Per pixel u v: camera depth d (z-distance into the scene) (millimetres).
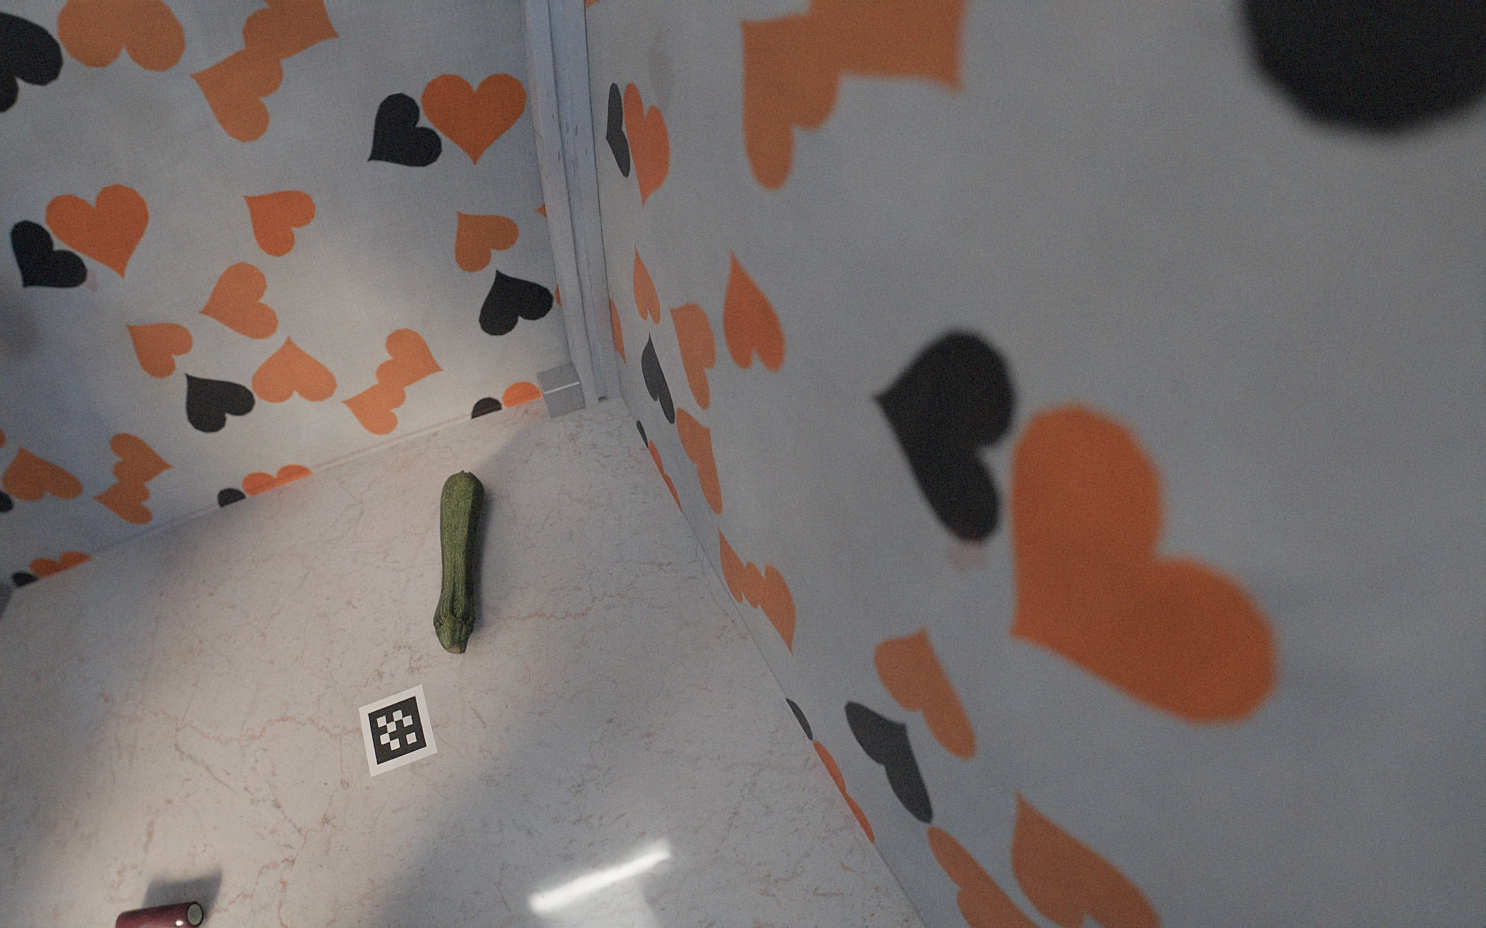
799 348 199
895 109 116
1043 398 109
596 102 332
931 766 204
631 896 274
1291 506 66
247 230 298
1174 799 97
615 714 354
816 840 306
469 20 288
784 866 294
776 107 158
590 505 472
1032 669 135
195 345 323
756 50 155
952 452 142
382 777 299
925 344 138
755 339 230
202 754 277
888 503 178
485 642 378
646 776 327
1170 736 96
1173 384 81
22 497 282
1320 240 51
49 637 296
